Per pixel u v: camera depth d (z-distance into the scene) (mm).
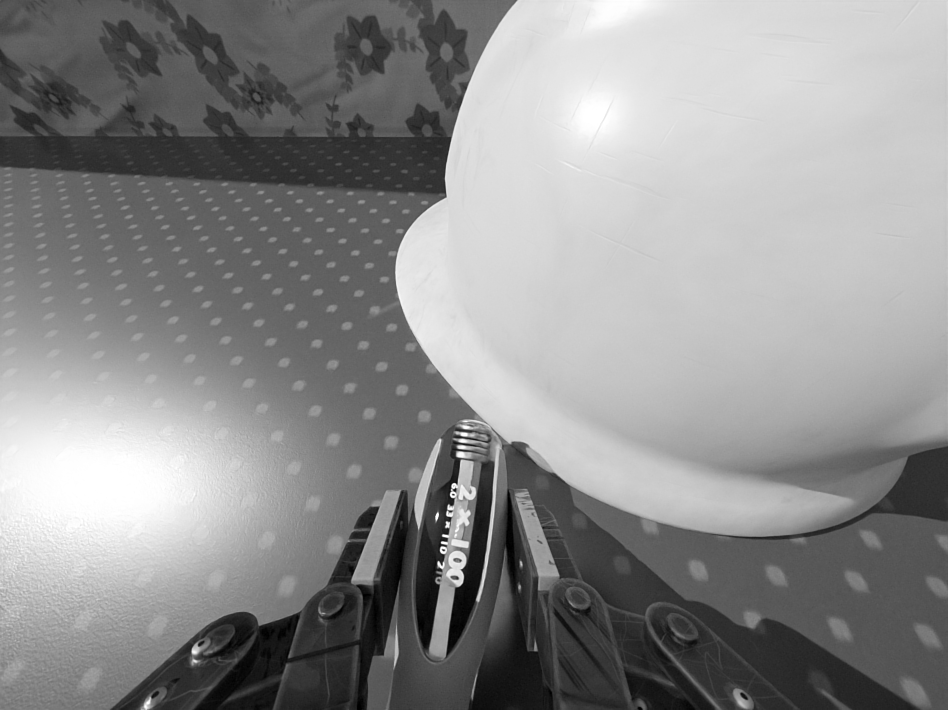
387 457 131
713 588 104
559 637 57
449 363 146
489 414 134
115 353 166
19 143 331
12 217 246
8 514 121
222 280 198
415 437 136
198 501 123
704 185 58
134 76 291
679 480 105
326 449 134
